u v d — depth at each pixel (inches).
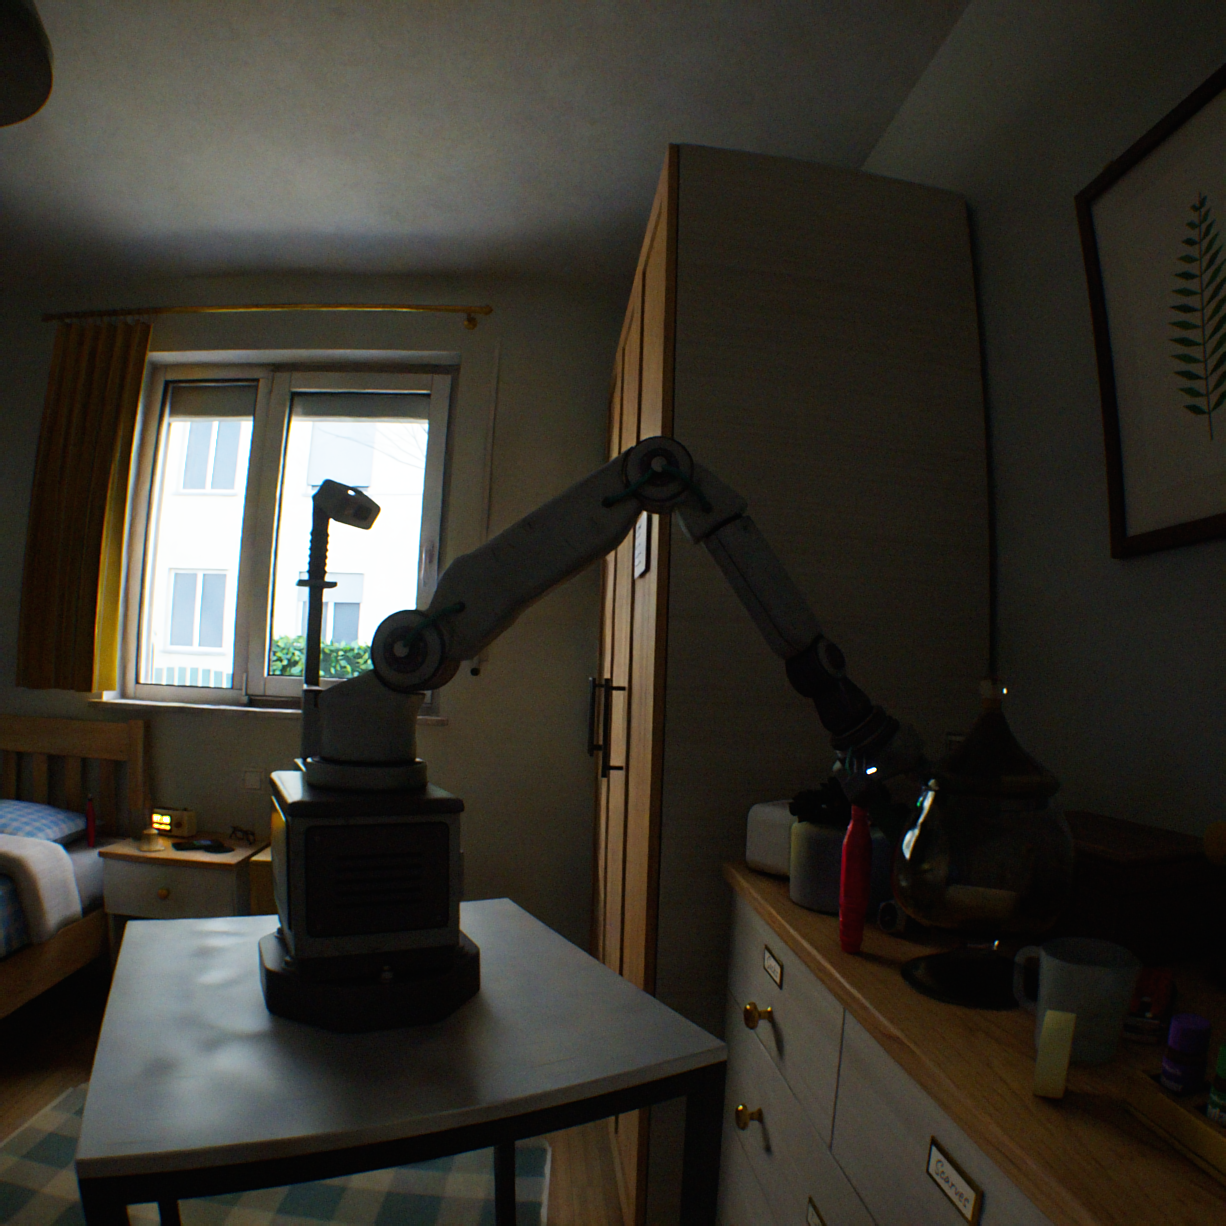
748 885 37.94
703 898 45.94
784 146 69.39
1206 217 28.80
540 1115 21.89
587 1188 57.73
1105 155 35.84
